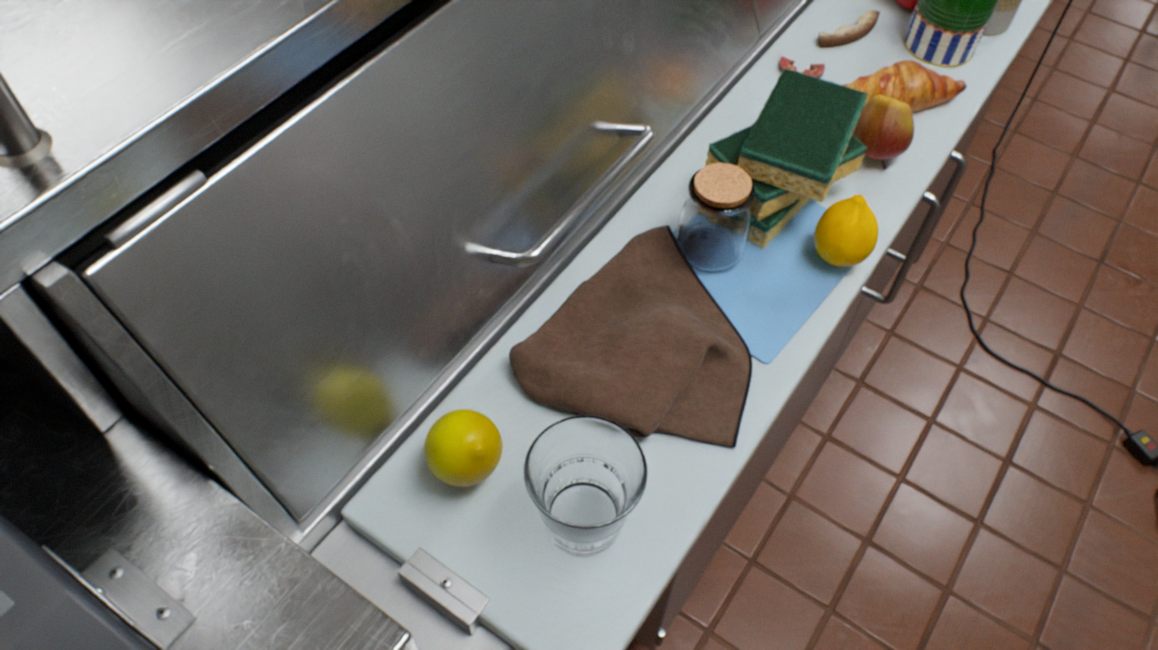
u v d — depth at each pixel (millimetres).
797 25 1079
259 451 641
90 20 587
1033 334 1999
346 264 667
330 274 658
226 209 589
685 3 921
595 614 658
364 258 678
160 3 600
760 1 1026
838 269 854
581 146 840
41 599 451
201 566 570
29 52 567
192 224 574
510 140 770
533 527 697
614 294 819
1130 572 1681
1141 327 2017
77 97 544
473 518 700
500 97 752
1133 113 2441
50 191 499
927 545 1701
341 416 689
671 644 1581
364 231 674
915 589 1651
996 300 2054
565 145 824
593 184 805
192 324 586
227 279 598
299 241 634
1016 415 1875
